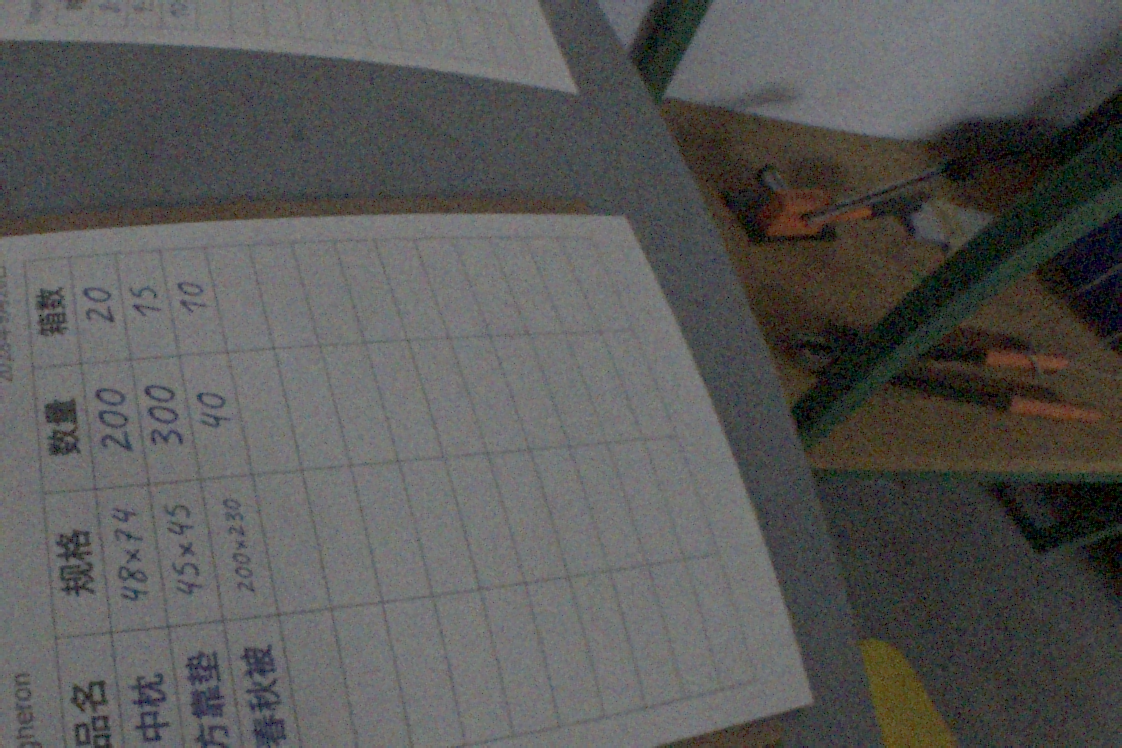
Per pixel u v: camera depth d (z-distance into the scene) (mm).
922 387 812
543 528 281
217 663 264
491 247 333
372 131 366
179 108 371
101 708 259
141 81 379
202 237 334
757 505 288
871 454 797
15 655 266
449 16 407
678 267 337
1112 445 801
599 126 374
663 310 321
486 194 351
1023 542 1067
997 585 1037
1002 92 958
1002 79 941
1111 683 967
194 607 272
